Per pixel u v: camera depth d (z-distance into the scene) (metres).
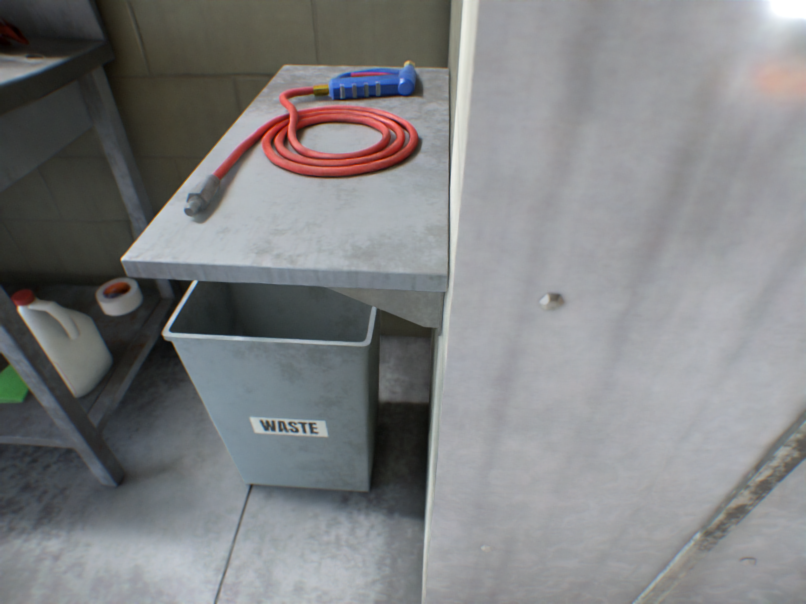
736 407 0.413
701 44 0.236
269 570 1.105
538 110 0.265
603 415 0.430
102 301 1.407
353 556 1.130
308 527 1.180
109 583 1.076
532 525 0.569
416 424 1.396
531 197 0.299
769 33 0.232
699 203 0.293
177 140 1.250
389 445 1.346
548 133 0.273
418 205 0.490
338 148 0.587
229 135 0.615
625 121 0.265
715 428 0.433
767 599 0.670
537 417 0.439
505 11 0.236
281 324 1.186
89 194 1.371
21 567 1.107
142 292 1.513
